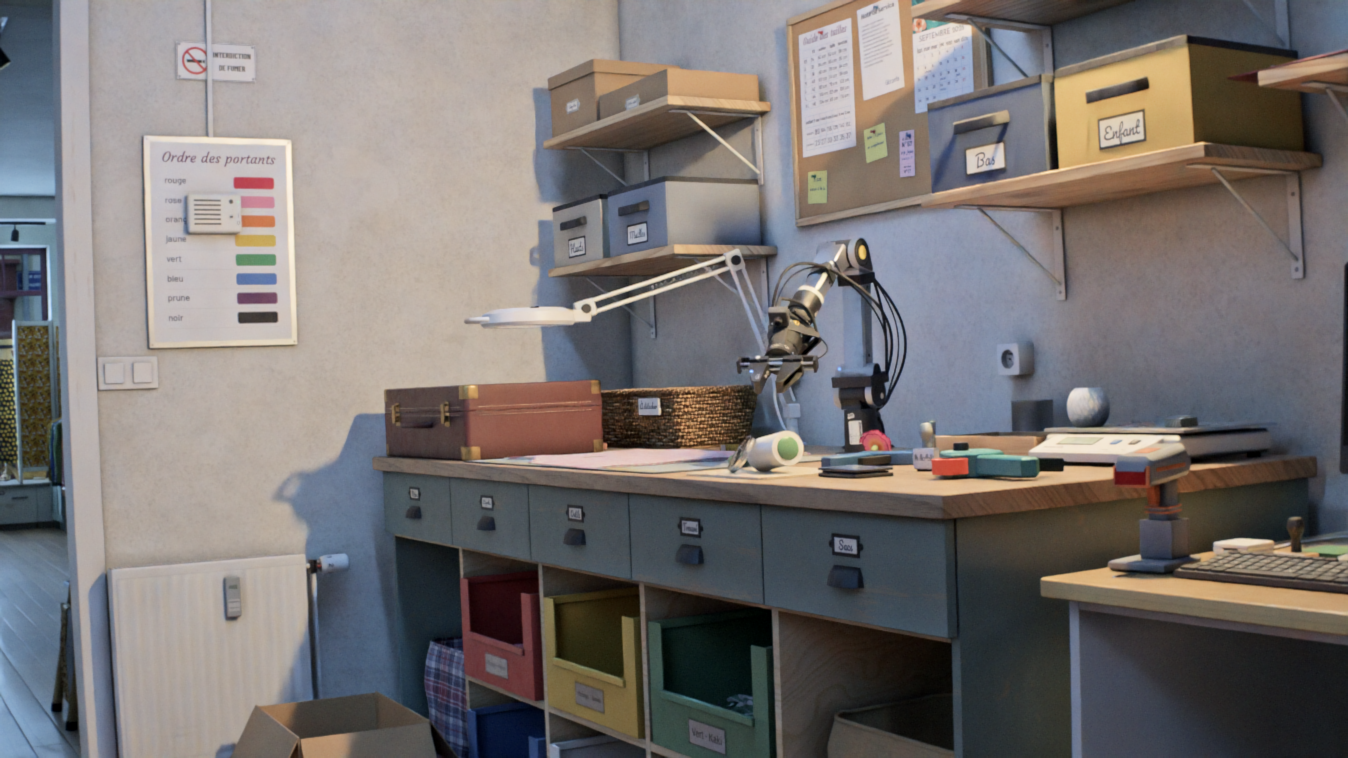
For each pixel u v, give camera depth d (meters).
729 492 2.421
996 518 2.041
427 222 4.149
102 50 3.718
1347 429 2.182
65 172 3.657
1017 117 2.605
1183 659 2.091
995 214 3.085
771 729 2.414
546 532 3.067
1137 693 2.044
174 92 3.809
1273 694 2.191
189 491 3.812
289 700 3.820
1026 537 2.068
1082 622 1.992
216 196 3.823
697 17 4.069
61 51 3.655
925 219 3.280
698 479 2.507
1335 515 2.392
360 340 4.048
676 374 4.235
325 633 3.982
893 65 3.329
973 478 2.231
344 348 4.025
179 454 3.801
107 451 3.711
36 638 6.677
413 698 3.934
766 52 3.789
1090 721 1.998
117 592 3.618
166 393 3.788
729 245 3.710
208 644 3.725
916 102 3.266
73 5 3.669
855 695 2.456
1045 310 2.970
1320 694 2.249
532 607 3.164
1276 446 2.493
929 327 3.282
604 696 2.895
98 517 3.683
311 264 3.984
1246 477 2.273
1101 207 2.827
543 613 3.142
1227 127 2.300
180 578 3.695
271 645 3.803
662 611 2.780
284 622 3.819
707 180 3.727
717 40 3.986
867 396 3.052
